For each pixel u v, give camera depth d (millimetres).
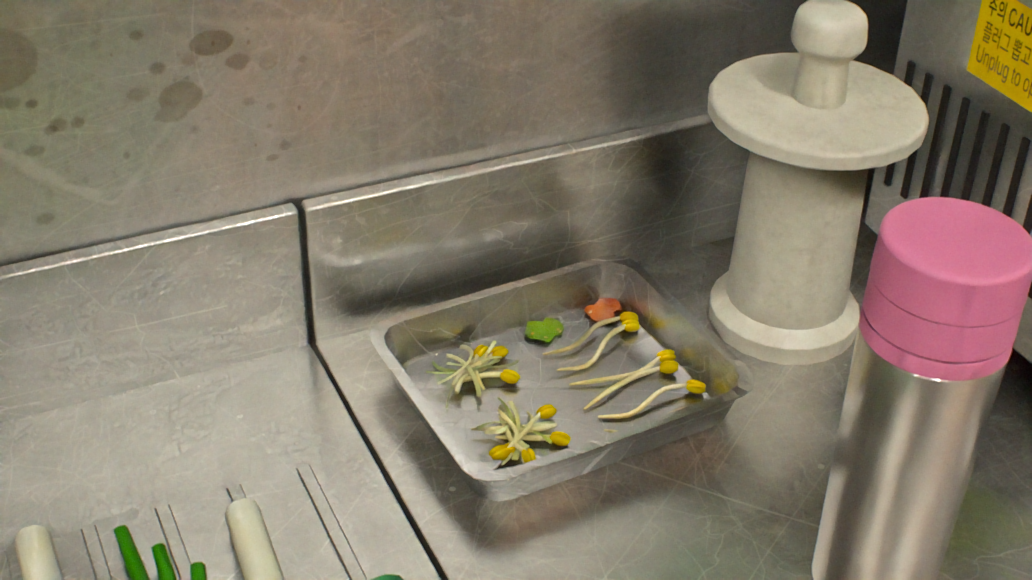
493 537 727
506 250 887
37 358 776
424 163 839
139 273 776
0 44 683
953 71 820
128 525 726
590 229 910
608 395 821
